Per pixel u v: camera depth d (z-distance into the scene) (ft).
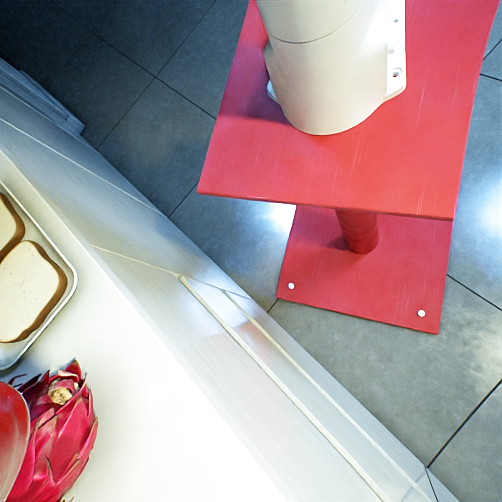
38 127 3.425
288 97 1.502
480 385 3.223
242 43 1.876
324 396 2.449
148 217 3.499
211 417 1.043
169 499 1.024
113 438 1.132
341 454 1.822
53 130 3.936
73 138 4.566
